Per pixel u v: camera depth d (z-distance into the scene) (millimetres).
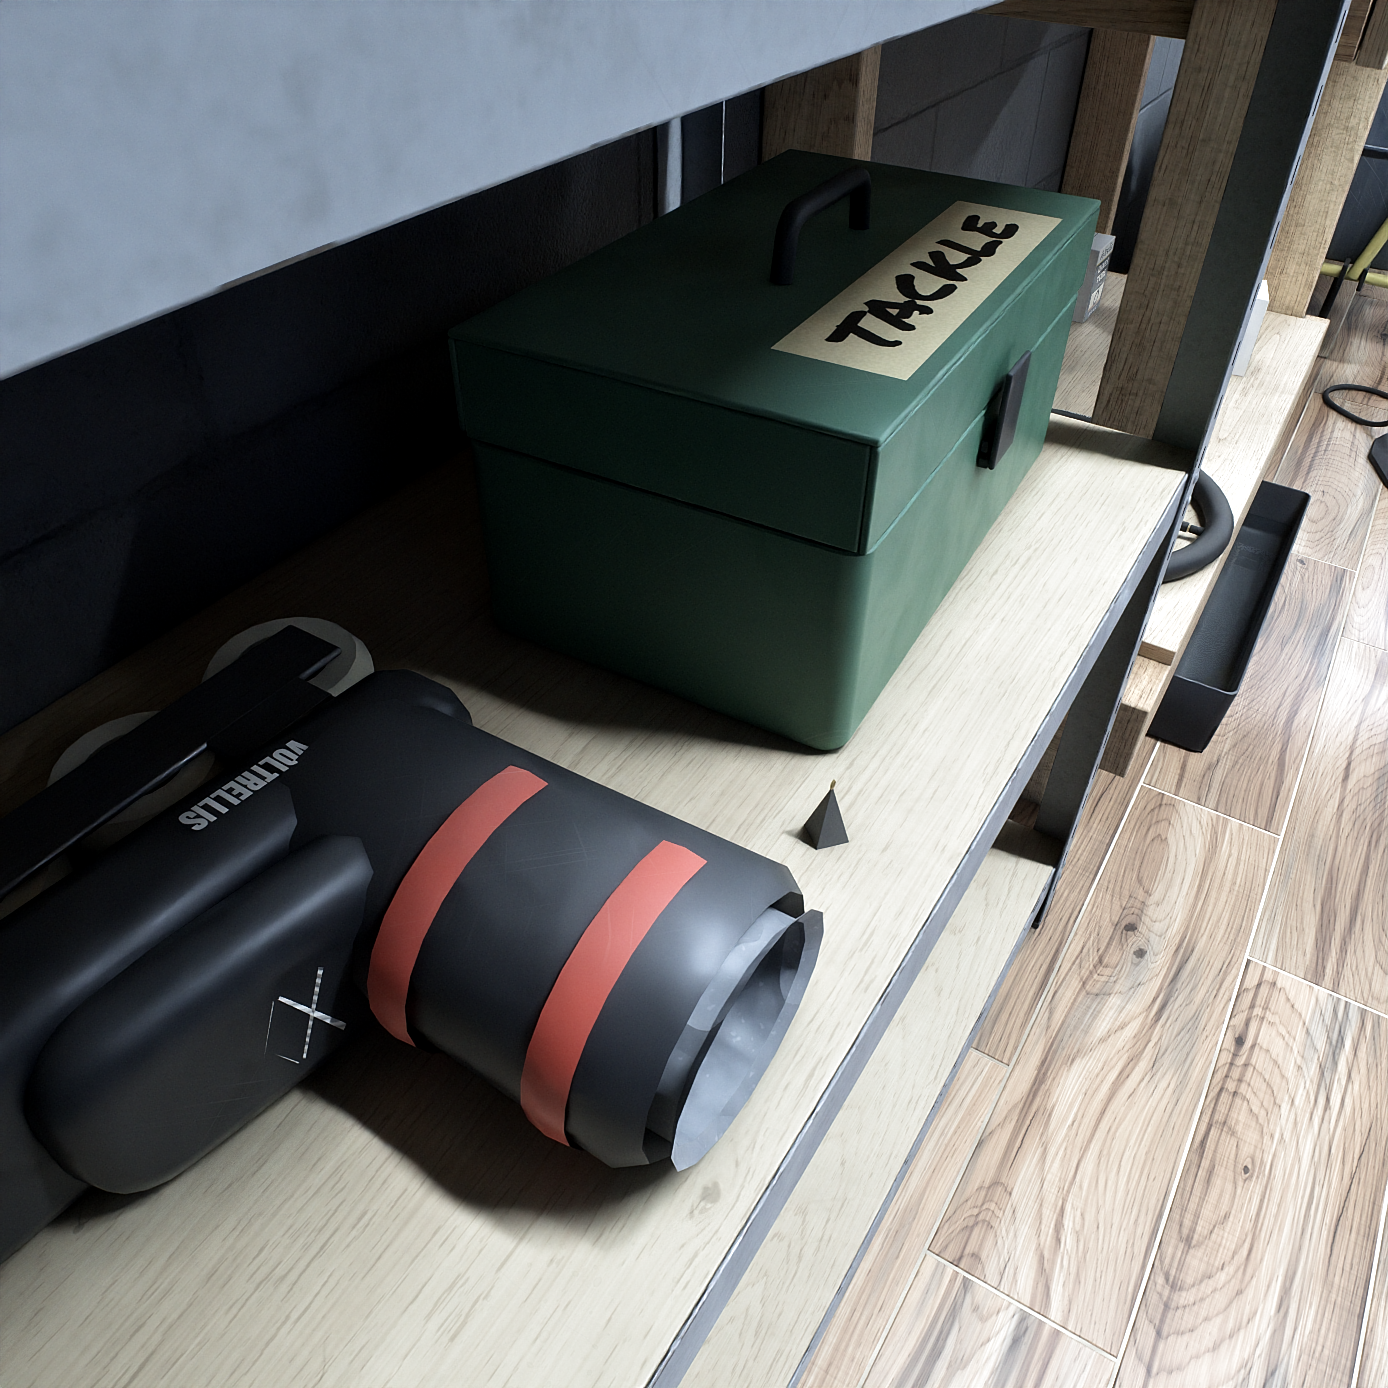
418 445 730
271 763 395
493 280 734
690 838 375
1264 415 1434
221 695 462
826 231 601
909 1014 894
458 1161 377
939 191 661
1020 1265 829
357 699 433
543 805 379
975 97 1343
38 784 512
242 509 625
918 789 515
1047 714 558
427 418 728
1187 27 760
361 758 395
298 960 352
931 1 150
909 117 1200
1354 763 1251
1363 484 1742
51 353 65
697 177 863
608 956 331
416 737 406
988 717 554
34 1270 345
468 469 739
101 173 64
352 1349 330
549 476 514
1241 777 1232
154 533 581
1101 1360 777
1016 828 1050
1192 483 764
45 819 408
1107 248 1620
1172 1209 861
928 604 590
